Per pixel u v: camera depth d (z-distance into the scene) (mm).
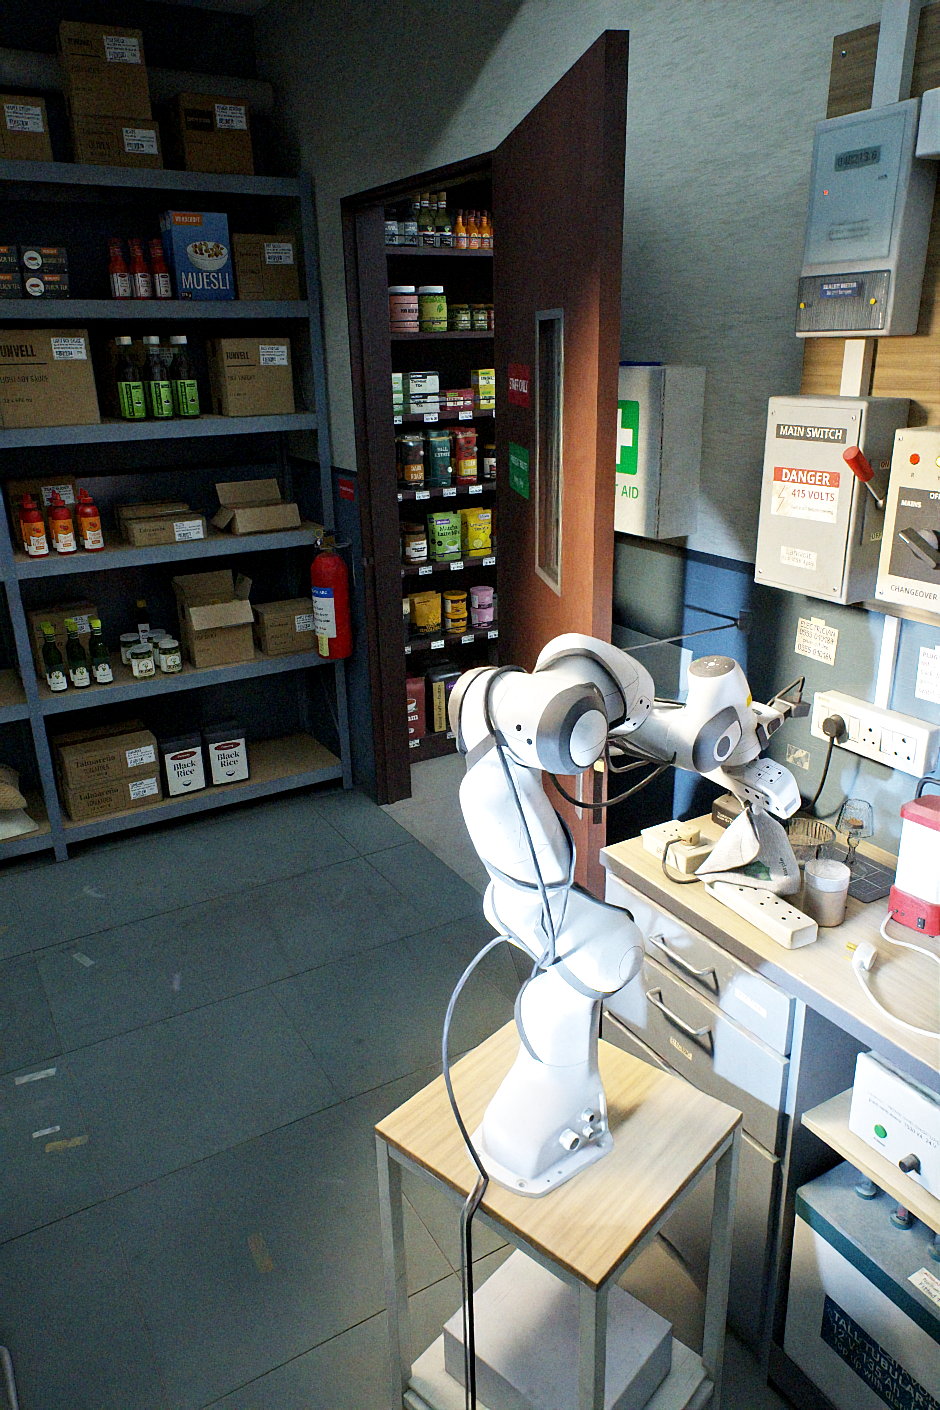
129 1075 2584
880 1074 1475
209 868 3590
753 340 1909
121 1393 1811
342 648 3806
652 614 2320
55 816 3601
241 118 3311
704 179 1940
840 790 1935
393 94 2879
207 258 3375
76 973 3009
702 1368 1671
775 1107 1605
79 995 2907
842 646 1864
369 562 3719
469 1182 1387
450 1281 2002
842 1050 1610
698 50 1896
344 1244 2089
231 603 3756
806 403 1679
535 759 1175
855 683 1855
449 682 4408
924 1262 1496
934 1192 1432
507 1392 1562
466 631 4424
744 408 1960
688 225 1998
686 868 1793
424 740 4411
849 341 1680
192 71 3572
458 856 3631
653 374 1998
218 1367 1850
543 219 1955
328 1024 2756
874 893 1721
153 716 4165
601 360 1645
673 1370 1668
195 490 3988
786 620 1970
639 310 2165
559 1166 1398
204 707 4267
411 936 3151
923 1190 1457
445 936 3147
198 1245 2096
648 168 2063
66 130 3176
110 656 3939
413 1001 2842
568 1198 1358
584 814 1959
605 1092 1544
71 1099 2509
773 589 1984
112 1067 2615
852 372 1686
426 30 2671
